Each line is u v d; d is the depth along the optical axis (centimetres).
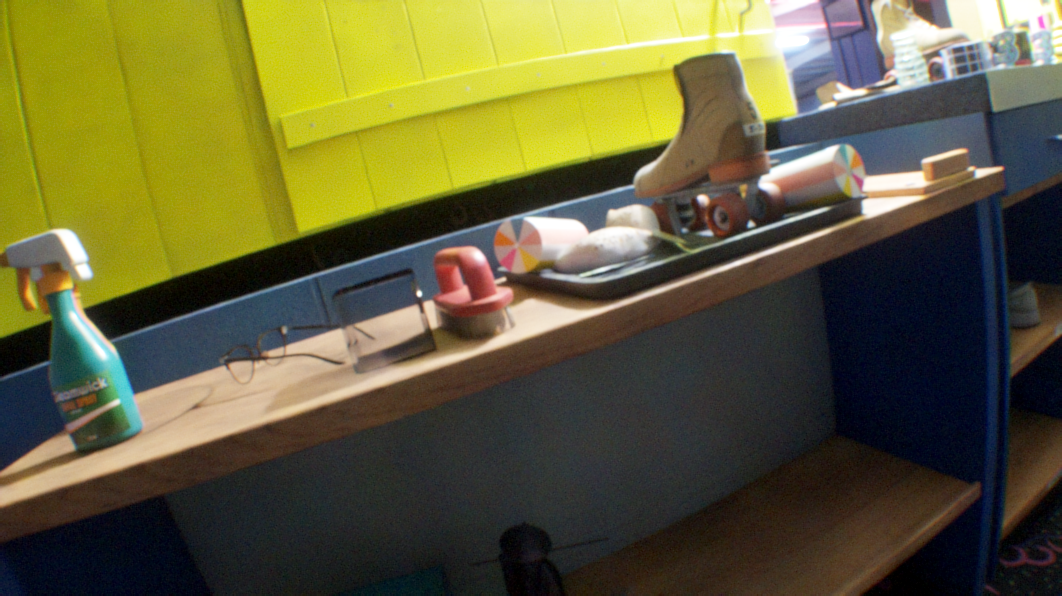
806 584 78.5
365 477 87.2
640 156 134.7
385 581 72.5
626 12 105.1
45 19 74.7
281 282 112.3
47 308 59.3
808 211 72.6
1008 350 81.1
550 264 70.1
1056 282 108.0
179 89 84.3
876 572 74.5
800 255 57.2
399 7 92.0
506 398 93.2
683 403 104.2
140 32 80.8
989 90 71.2
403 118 93.7
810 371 114.1
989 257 74.9
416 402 46.1
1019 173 76.1
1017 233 115.4
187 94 84.8
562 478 97.9
